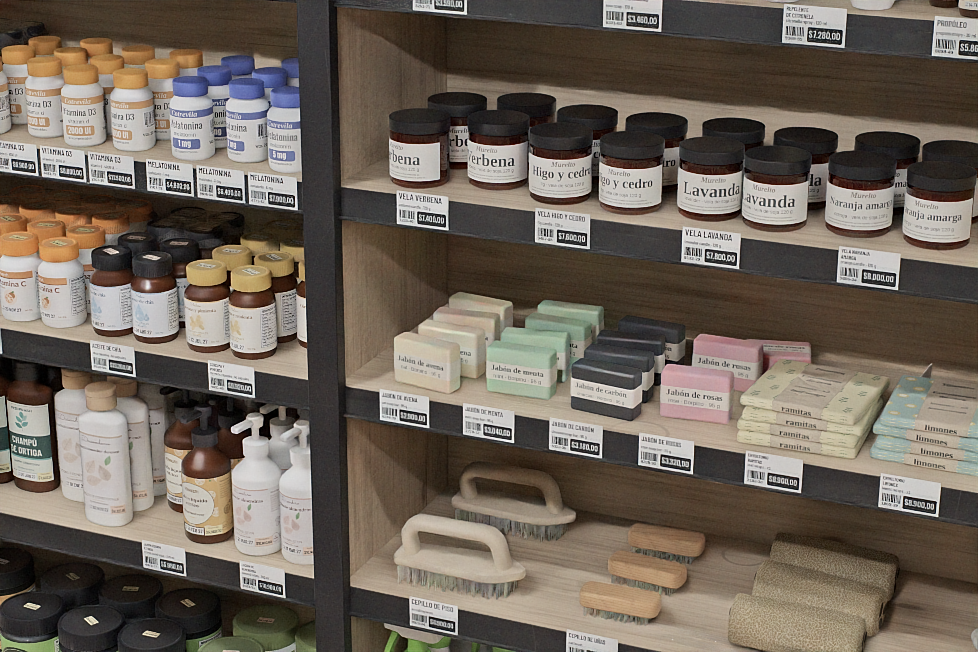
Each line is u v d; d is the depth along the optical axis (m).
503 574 2.323
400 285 2.407
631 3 1.987
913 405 2.103
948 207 1.966
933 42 1.878
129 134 2.324
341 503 2.313
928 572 2.401
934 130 2.225
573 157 2.119
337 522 2.323
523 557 2.442
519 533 2.495
